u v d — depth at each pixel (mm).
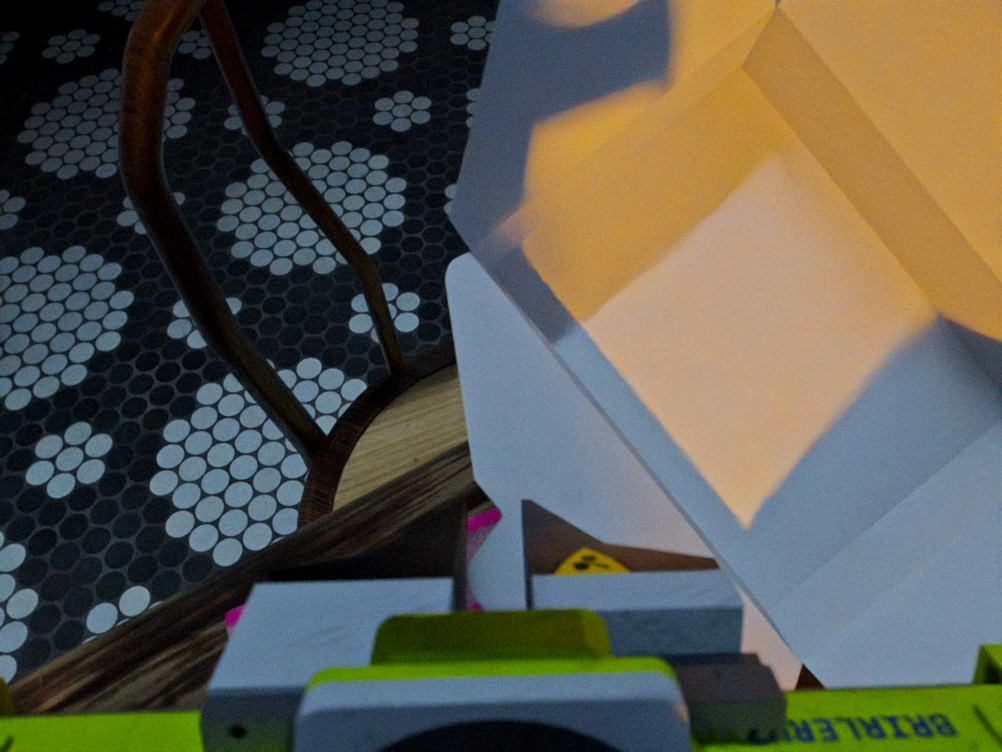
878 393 319
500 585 200
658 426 318
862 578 296
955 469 313
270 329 1409
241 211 1577
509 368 255
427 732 108
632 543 251
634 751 112
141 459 1269
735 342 319
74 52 1890
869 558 303
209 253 1515
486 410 235
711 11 268
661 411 318
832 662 274
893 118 277
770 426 319
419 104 1749
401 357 776
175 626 356
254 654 134
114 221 1570
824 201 320
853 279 320
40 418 1317
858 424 319
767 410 319
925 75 263
